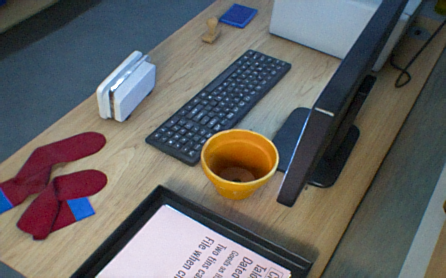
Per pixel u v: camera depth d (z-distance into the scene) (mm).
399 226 384
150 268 727
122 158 887
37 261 734
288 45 1169
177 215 796
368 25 584
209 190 849
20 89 1951
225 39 1170
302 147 548
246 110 974
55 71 2043
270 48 1156
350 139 942
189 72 1073
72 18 2324
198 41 1157
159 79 1050
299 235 796
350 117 763
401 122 1004
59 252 746
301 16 1090
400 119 1010
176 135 909
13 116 1843
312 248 781
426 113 700
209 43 1154
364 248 492
